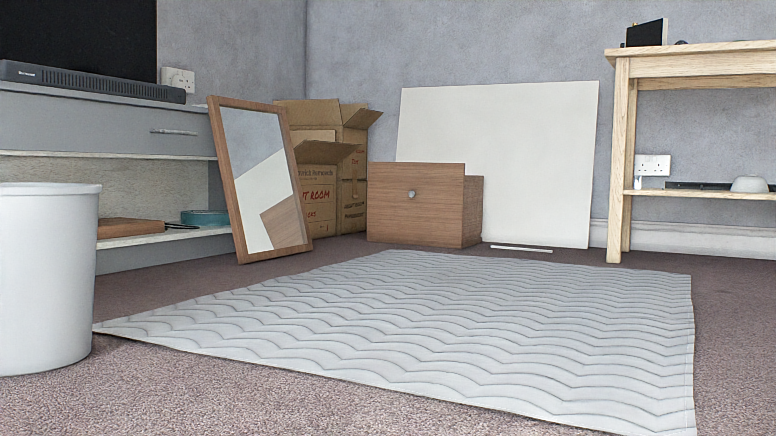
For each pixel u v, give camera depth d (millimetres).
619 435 754
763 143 2353
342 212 2878
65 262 939
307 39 3223
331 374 948
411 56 2972
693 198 2473
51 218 912
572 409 829
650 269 2058
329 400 851
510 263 2109
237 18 2737
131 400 833
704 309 1465
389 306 1421
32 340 917
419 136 2939
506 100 2768
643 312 1412
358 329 1215
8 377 907
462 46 2857
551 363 1025
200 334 1153
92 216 989
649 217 2551
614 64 2283
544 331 1230
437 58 2914
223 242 2210
